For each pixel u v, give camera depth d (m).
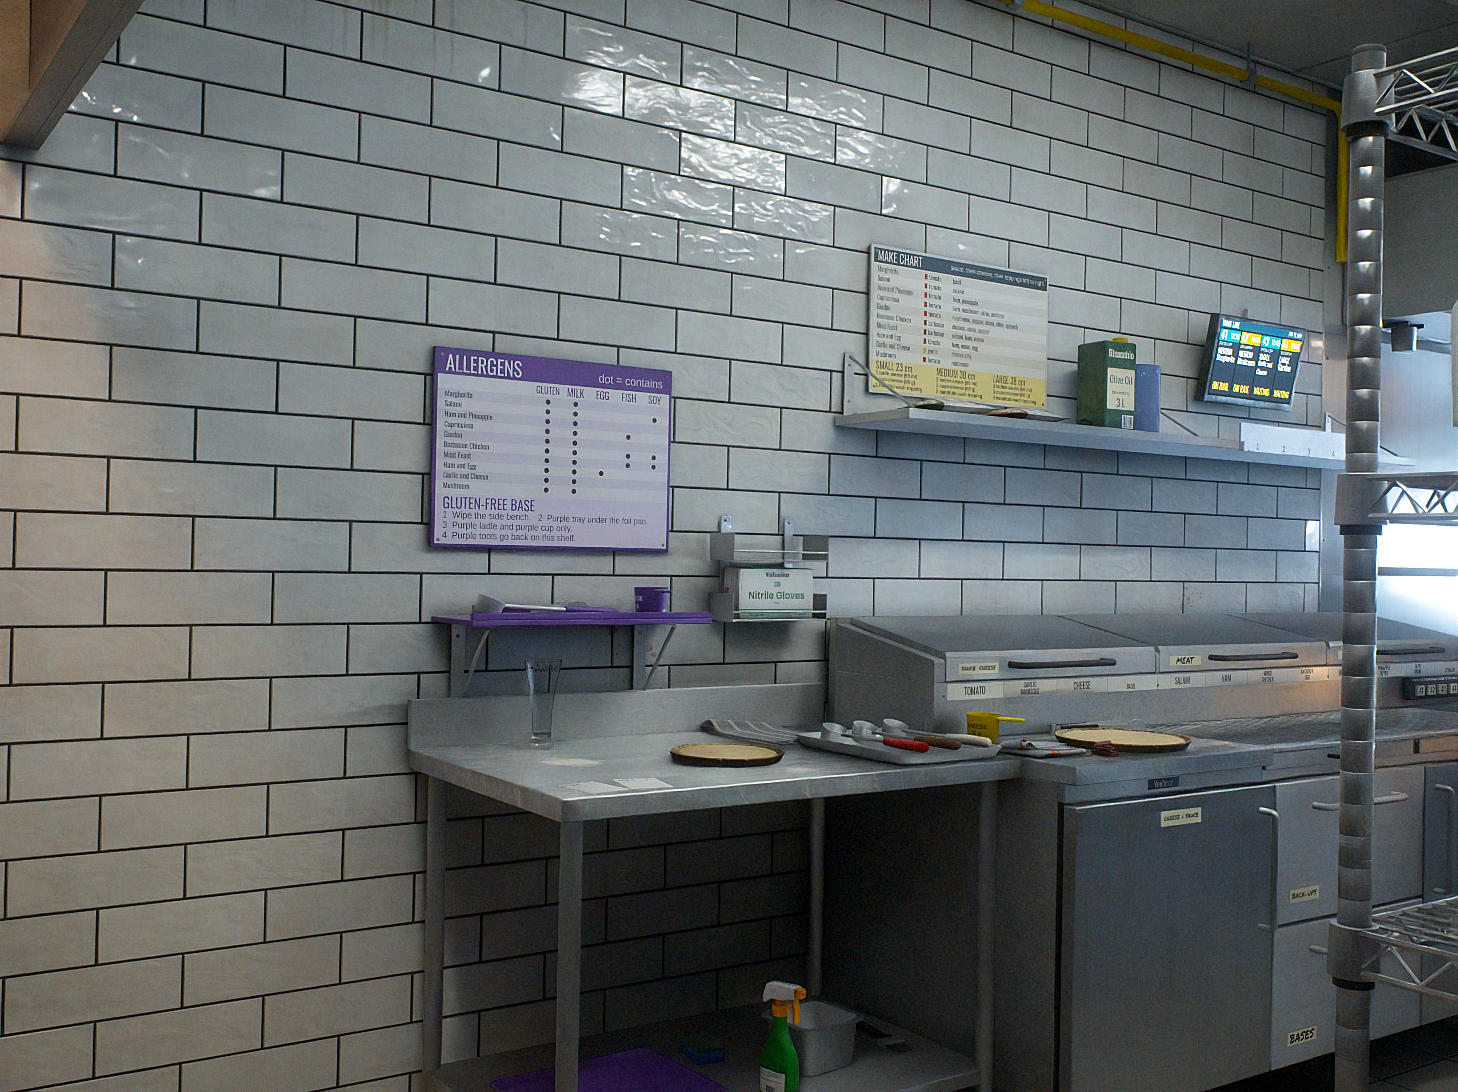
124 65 2.624
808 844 3.518
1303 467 4.652
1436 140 5.086
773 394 3.452
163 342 2.662
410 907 2.940
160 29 2.657
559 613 2.889
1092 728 3.355
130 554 2.631
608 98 3.193
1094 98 4.085
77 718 2.582
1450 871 3.559
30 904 2.539
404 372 2.930
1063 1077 2.872
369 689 2.889
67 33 1.953
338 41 2.846
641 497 3.227
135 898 2.638
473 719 2.976
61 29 2.239
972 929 3.083
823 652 3.542
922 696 3.232
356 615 2.872
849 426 3.557
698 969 3.337
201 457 2.703
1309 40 4.328
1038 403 3.941
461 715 2.961
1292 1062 3.266
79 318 2.581
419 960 2.951
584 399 3.144
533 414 3.074
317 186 2.824
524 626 3.081
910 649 3.291
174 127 2.672
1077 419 3.934
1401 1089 3.588
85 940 2.591
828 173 3.544
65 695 2.570
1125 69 4.159
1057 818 2.890
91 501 2.593
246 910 2.752
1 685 2.514
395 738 2.920
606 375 3.175
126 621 2.629
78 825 2.583
